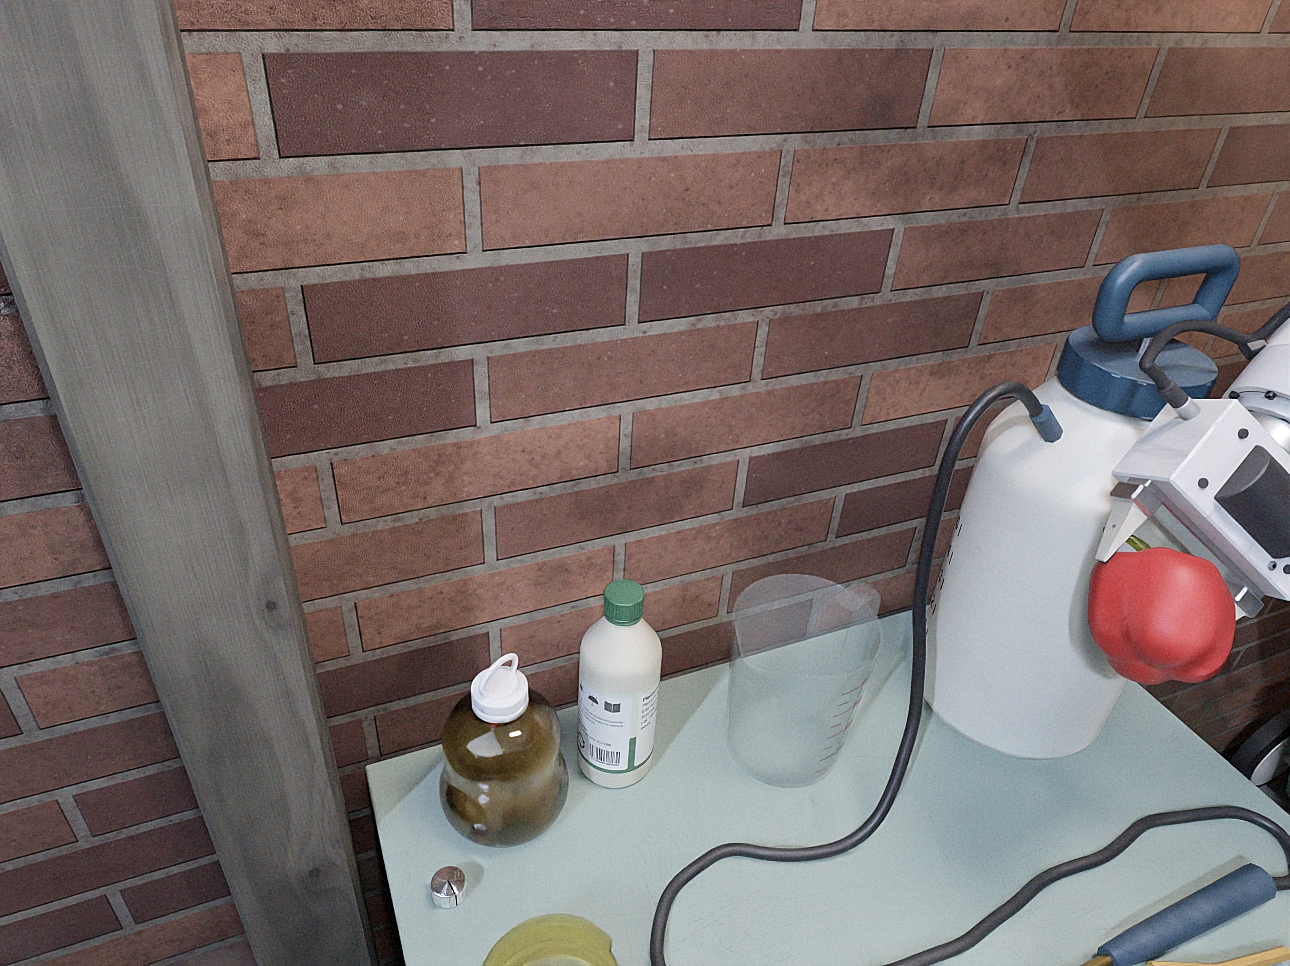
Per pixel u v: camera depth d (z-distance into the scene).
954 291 0.735
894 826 0.724
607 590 0.657
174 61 0.366
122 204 0.385
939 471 0.621
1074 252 0.767
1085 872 0.698
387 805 0.714
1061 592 0.678
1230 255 0.618
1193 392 0.616
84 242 0.387
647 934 0.638
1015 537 0.684
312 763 0.610
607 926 0.642
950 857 0.703
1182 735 0.821
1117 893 0.684
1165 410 0.559
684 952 0.629
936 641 0.799
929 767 0.775
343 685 0.703
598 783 0.737
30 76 0.348
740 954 0.630
